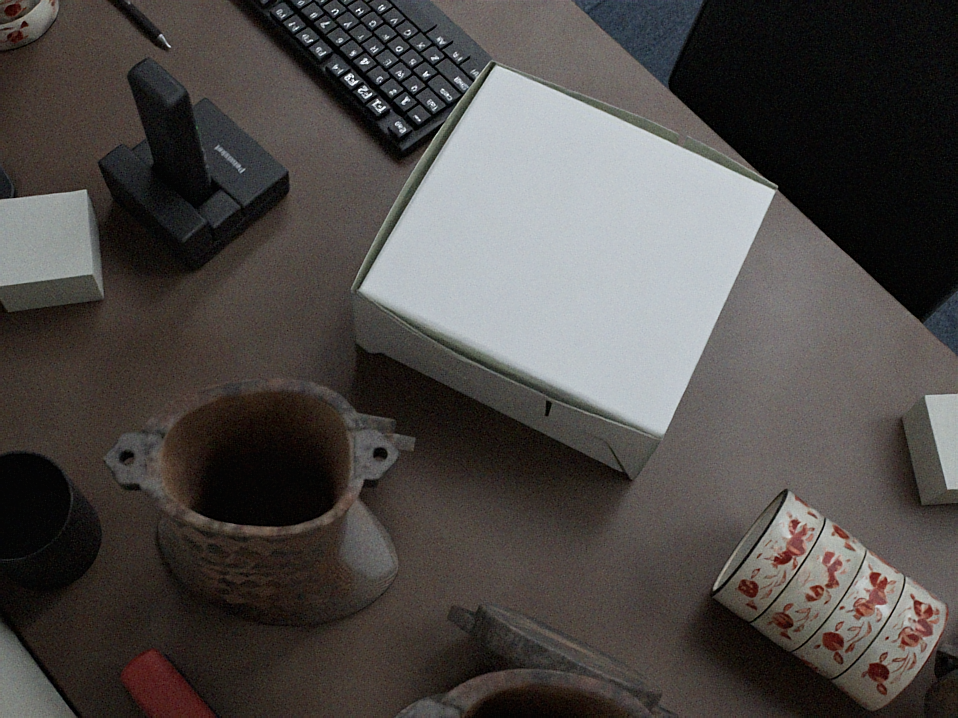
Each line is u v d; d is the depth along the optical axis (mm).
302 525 711
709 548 972
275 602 877
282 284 1036
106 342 1003
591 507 978
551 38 1162
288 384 745
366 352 1017
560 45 1159
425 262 941
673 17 2116
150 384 991
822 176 1298
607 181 981
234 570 792
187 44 1127
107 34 1125
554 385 907
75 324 1007
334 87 1107
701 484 993
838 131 1252
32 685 808
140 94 899
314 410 763
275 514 925
